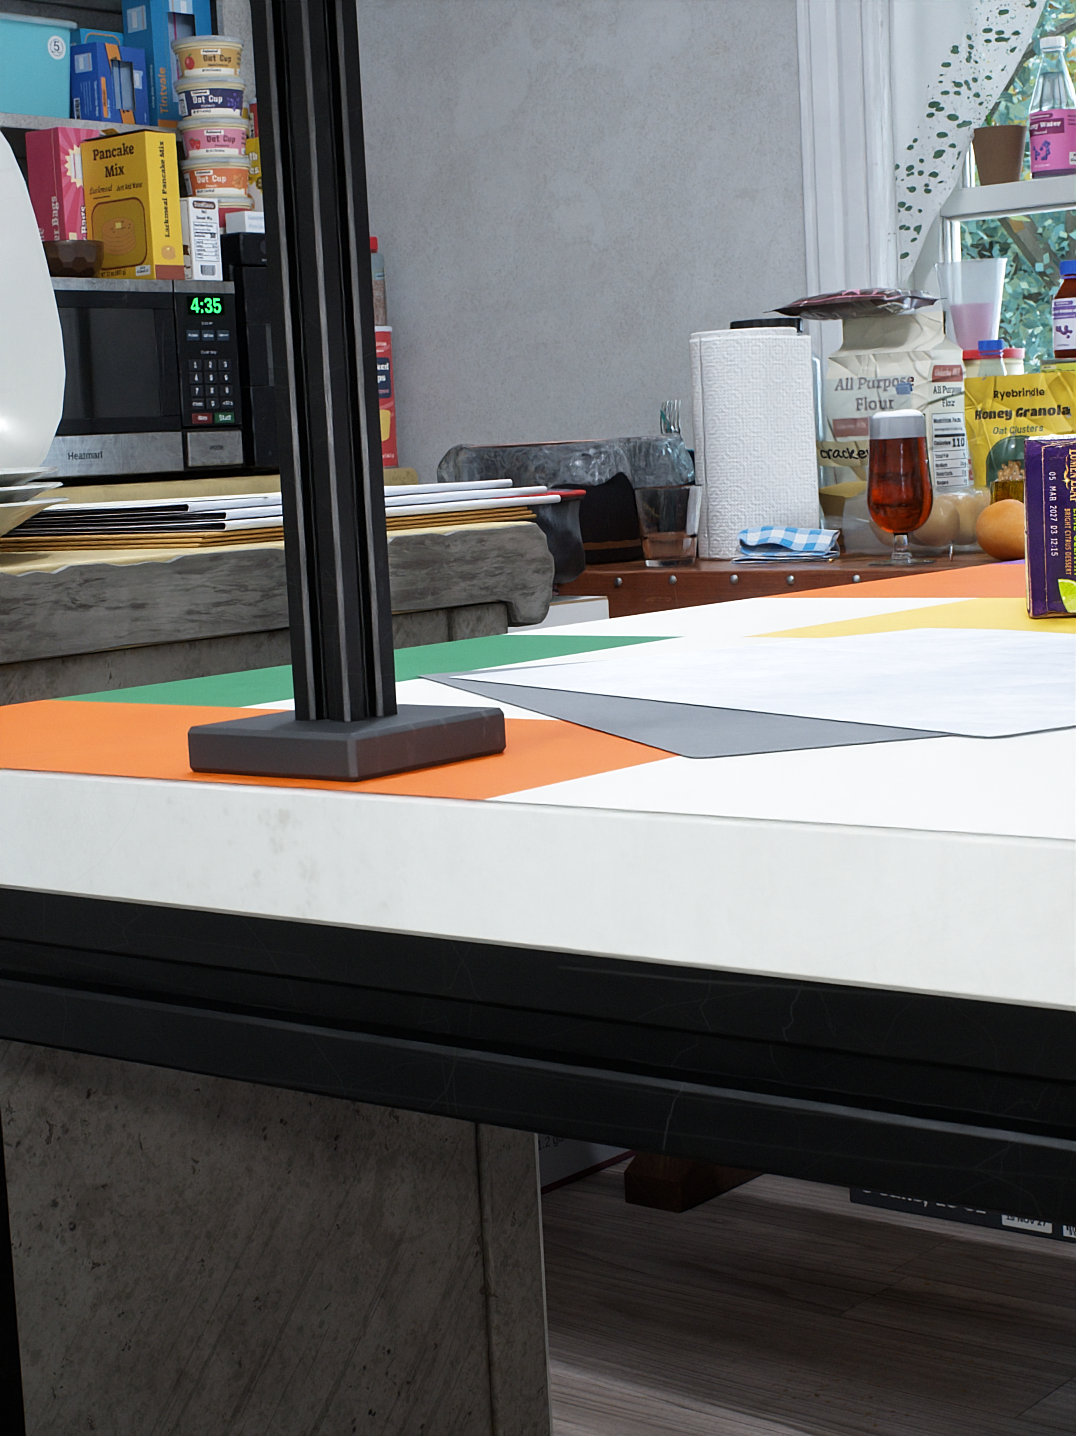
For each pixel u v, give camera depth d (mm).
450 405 4020
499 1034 595
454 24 3919
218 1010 645
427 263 4015
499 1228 1222
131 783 637
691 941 529
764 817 515
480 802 564
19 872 671
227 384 3753
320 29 612
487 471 3077
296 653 636
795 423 2999
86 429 3541
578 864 546
